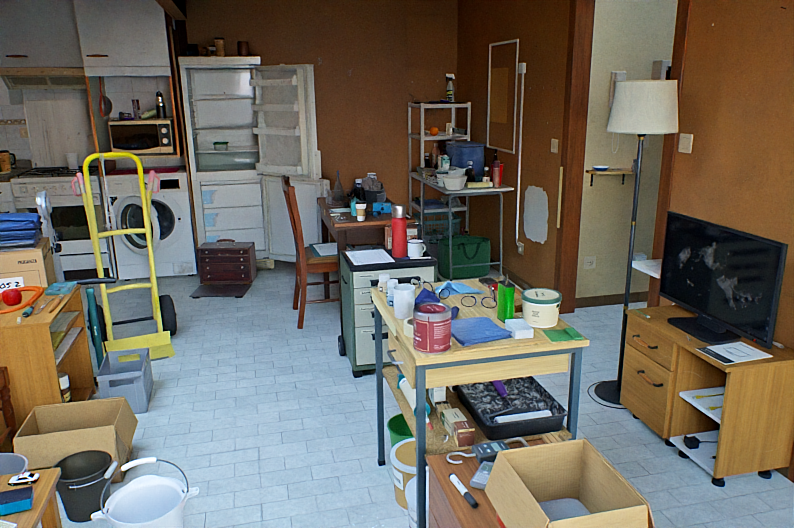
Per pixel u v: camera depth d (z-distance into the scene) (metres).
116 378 2.963
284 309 4.446
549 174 4.270
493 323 2.031
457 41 5.856
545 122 4.270
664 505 2.342
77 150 5.310
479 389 2.208
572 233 4.146
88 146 5.323
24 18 4.723
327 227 4.082
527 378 2.282
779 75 2.393
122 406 2.614
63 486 2.226
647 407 2.753
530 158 4.537
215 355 3.697
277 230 5.182
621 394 2.945
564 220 4.107
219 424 2.940
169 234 5.118
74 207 5.370
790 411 2.394
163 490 2.126
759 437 2.392
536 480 1.522
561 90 4.023
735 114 2.620
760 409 2.356
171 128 5.061
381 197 4.104
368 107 5.828
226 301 4.627
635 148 4.188
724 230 2.438
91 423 2.676
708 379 2.614
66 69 4.742
